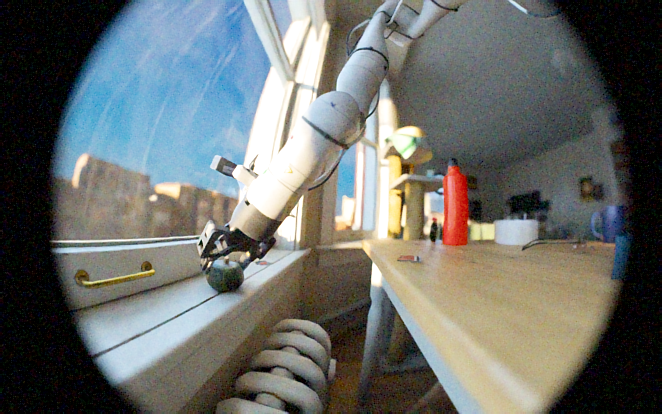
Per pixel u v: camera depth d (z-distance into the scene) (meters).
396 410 0.348
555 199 2.194
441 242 0.466
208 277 0.216
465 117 2.396
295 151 0.210
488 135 2.720
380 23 0.201
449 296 0.103
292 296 0.657
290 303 0.625
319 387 0.196
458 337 0.057
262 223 0.220
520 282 0.097
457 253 0.275
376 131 1.605
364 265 1.174
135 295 0.112
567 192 1.820
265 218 0.219
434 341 0.074
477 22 0.758
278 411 0.107
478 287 0.110
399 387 0.477
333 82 1.007
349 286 1.058
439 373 0.106
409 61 1.563
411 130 1.207
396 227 1.014
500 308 0.069
